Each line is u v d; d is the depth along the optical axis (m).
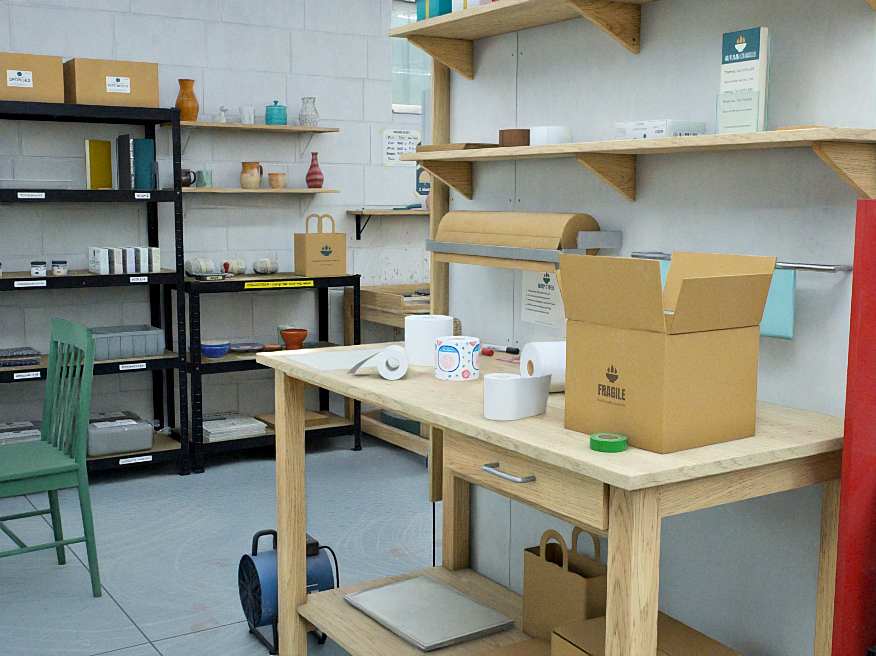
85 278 4.545
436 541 3.968
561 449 1.760
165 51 5.031
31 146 4.756
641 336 1.745
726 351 1.791
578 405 1.882
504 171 2.898
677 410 1.735
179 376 4.819
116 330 4.961
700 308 1.721
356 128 5.623
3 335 4.783
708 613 2.360
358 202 5.680
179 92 4.973
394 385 2.343
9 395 4.828
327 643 3.063
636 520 1.656
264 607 2.944
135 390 5.142
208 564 3.712
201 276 4.879
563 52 2.654
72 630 3.148
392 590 2.926
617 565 1.693
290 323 5.545
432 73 3.073
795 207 2.088
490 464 1.929
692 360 1.743
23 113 4.335
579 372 1.874
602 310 1.805
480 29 2.781
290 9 5.348
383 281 5.820
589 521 1.730
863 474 1.798
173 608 3.317
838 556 1.808
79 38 4.814
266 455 5.263
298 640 2.877
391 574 3.621
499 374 2.023
